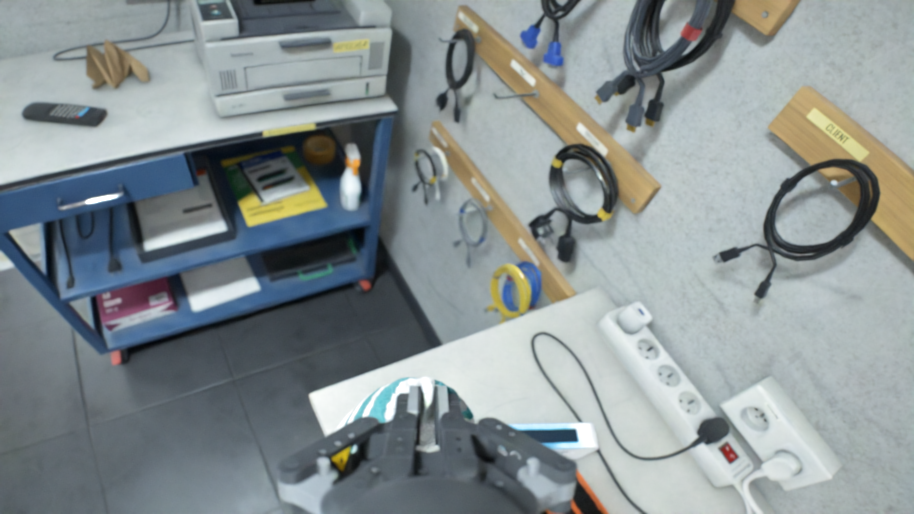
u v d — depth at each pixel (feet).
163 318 4.605
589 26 2.205
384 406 1.056
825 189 1.543
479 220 3.741
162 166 2.978
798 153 1.523
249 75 2.926
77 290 3.536
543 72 2.577
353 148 4.151
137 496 3.904
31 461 3.819
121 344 4.339
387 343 5.433
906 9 1.144
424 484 0.483
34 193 2.622
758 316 1.932
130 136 2.874
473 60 2.837
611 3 2.049
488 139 3.276
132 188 2.991
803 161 1.580
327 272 5.255
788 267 1.753
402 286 5.772
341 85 3.339
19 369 4.285
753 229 1.838
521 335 2.423
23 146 2.642
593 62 2.266
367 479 0.612
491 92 3.068
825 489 1.836
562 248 2.636
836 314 1.633
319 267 5.306
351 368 5.157
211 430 4.432
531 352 2.374
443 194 4.133
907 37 1.171
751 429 1.964
